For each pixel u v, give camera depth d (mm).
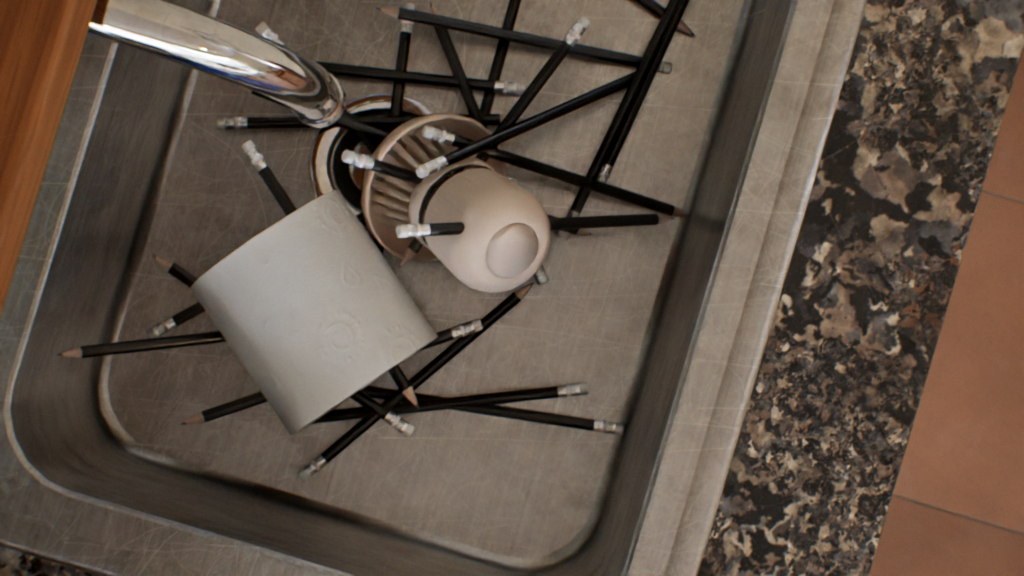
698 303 1292
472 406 1431
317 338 1329
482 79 1438
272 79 966
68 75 708
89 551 1268
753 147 1278
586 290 1447
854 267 1277
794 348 1276
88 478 1323
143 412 1444
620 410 1444
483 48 1452
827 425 1274
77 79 1278
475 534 1442
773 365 1275
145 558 1269
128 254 1437
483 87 1437
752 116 1301
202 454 1443
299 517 1402
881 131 1279
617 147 1439
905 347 1276
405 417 1444
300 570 1269
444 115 1386
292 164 1449
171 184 1449
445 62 1451
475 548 1441
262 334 1335
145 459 1439
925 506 2180
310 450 1443
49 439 1330
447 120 1403
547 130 1450
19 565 1272
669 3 1427
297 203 1448
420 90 1451
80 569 1271
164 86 1405
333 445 1423
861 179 1279
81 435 1390
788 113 1277
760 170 1276
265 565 1269
